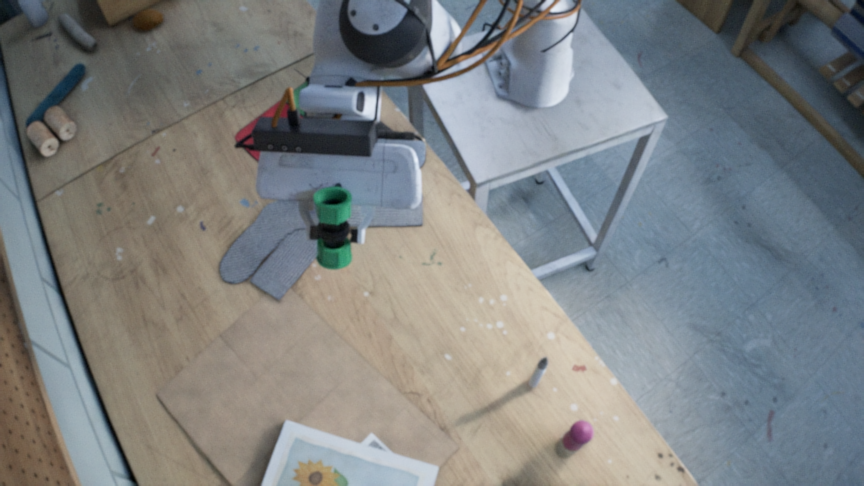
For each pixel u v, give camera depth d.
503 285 1.088
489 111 1.296
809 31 2.495
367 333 1.049
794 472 1.605
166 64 1.364
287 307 1.069
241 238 1.133
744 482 1.604
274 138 0.627
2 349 0.687
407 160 0.734
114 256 1.125
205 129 1.266
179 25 1.427
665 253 1.963
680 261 1.949
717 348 1.804
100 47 1.406
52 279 1.109
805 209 2.037
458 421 0.976
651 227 2.010
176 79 1.339
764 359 1.780
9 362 0.689
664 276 1.924
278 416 0.978
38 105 1.322
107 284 1.097
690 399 1.732
